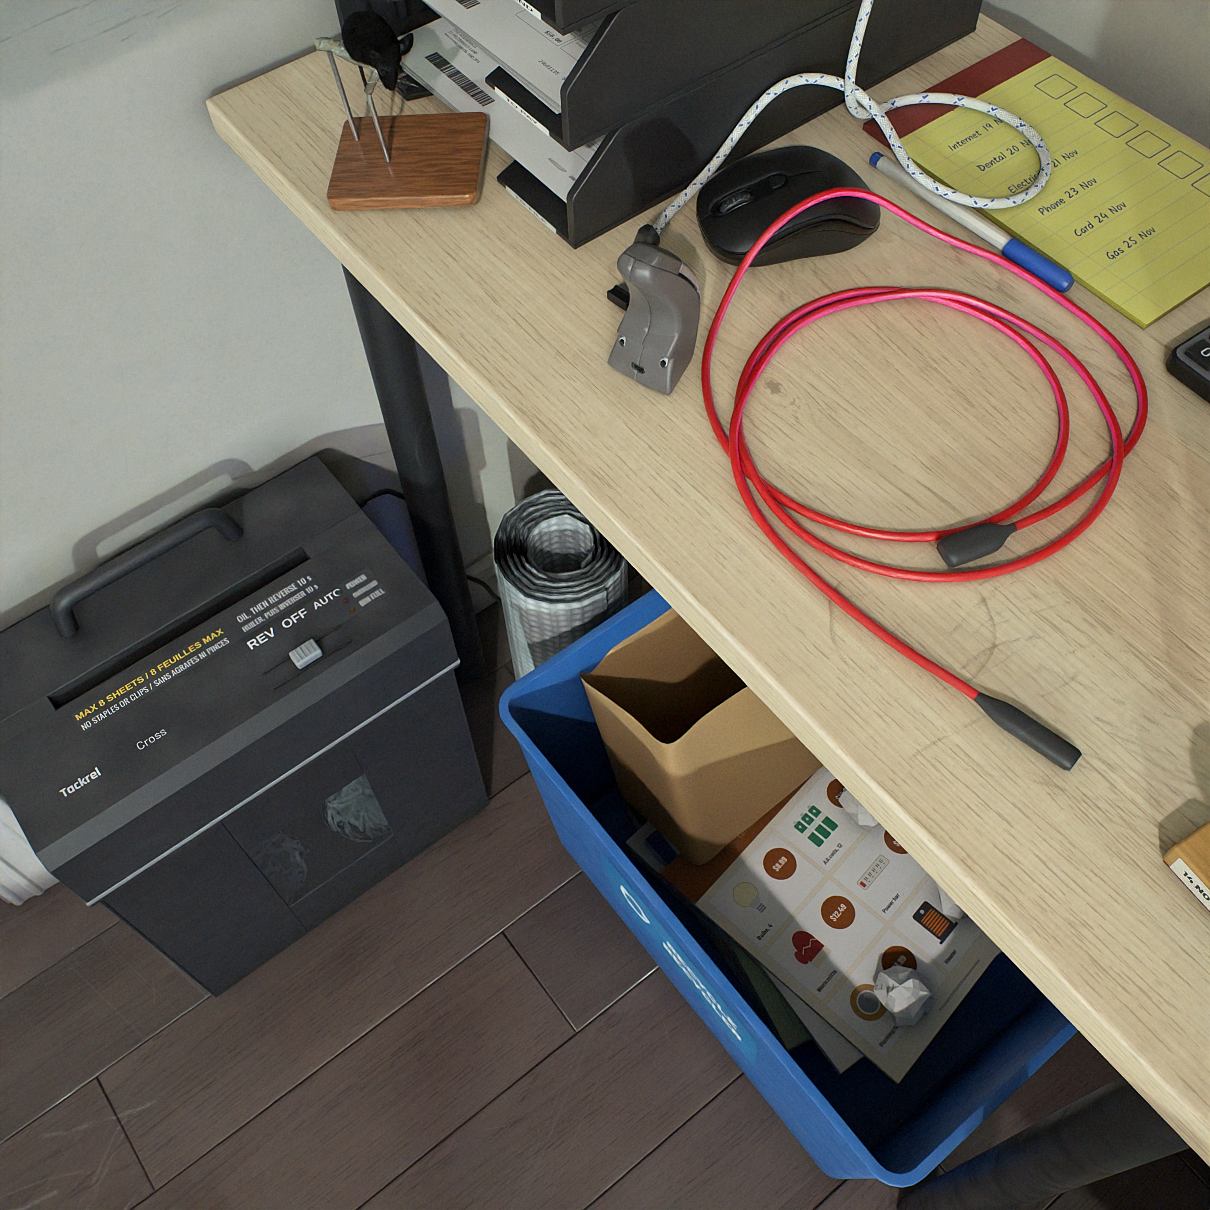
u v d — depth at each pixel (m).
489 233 0.684
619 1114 1.119
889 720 0.512
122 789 0.866
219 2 0.733
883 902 1.119
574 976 1.188
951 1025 1.151
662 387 0.612
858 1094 1.120
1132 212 0.673
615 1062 1.144
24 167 0.727
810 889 1.127
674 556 0.561
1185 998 0.447
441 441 1.170
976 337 0.631
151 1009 1.182
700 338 0.635
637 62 0.606
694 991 1.069
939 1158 0.819
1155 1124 0.544
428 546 1.132
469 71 0.755
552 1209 1.078
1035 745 0.497
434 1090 1.134
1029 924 0.464
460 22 0.672
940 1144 0.825
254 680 0.912
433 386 1.106
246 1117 1.125
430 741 1.093
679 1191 1.082
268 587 0.958
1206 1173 1.079
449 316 0.649
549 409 0.612
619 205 0.672
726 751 1.059
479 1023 1.166
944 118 0.722
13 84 0.690
